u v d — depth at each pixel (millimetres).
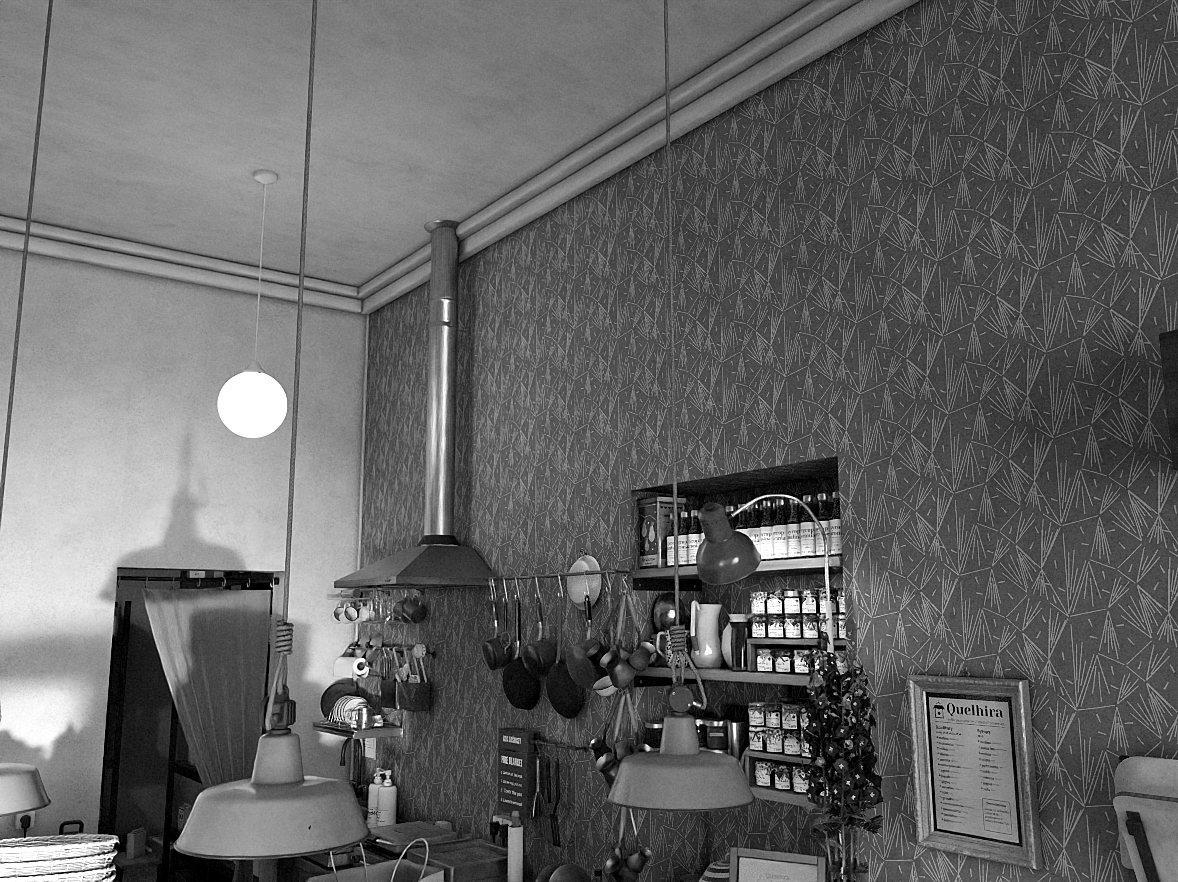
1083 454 2218
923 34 2681
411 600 4580
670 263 2319
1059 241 2313
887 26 2781
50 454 4435
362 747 4958
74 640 4387
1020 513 2323
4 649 4225
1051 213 2336
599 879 3404
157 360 4766
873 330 2715
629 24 3002
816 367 2863
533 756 3730
